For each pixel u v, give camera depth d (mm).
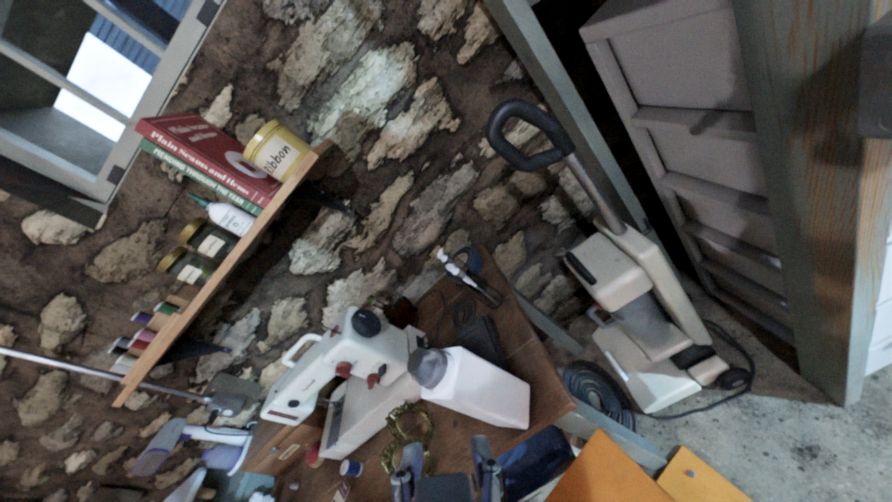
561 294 1188
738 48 346
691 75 428
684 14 337
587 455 457
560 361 1258
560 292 1181
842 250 343
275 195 563
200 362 1006
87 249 754
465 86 726
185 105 638
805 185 317
